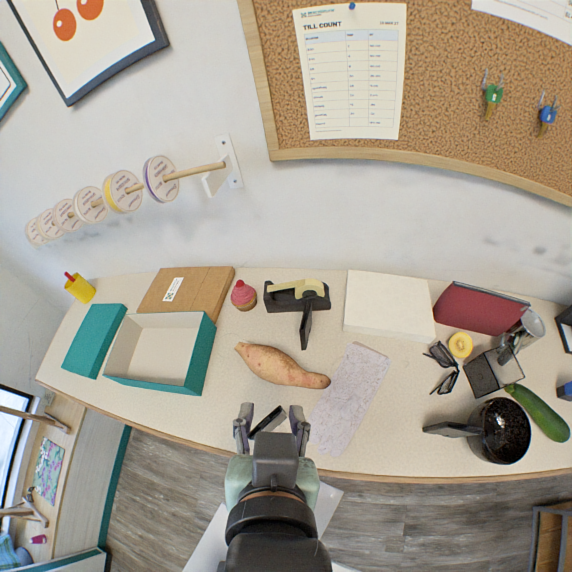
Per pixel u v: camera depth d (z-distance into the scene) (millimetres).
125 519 1106
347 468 348
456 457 312
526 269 354
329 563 59
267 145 294
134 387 495
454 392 364
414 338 418
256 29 135
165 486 1190
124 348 507
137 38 132
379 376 408
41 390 1071
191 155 333
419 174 287
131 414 463
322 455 366
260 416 418
